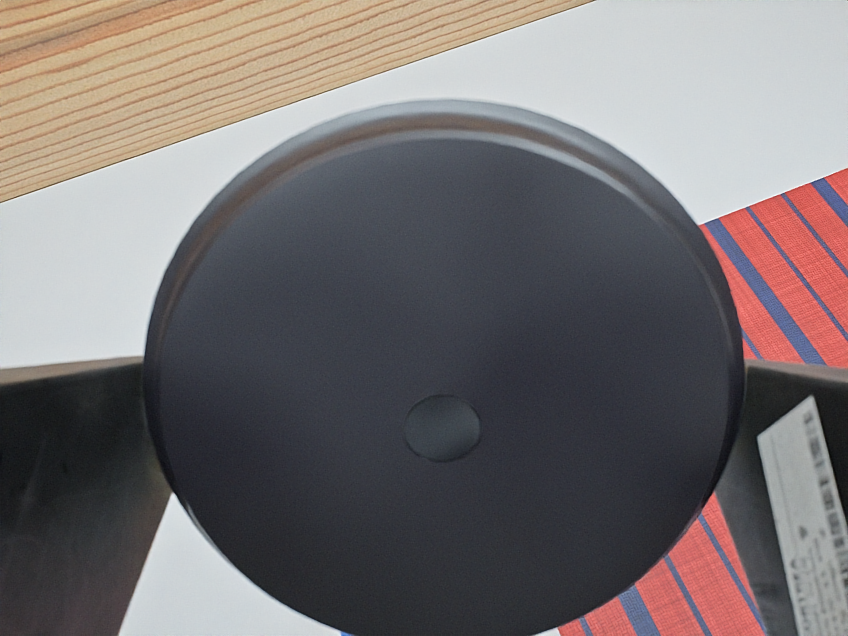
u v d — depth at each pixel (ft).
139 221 1.572
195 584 1.205
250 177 0.285
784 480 0.279
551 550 0.326
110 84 1.480
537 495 0.316
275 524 0.323
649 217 0.274
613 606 1.146
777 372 0.288
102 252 1.538
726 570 1.162
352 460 0.311
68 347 1.433
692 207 1.507
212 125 1.677
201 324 0.290
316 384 0.299
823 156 1.550
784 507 0.279
